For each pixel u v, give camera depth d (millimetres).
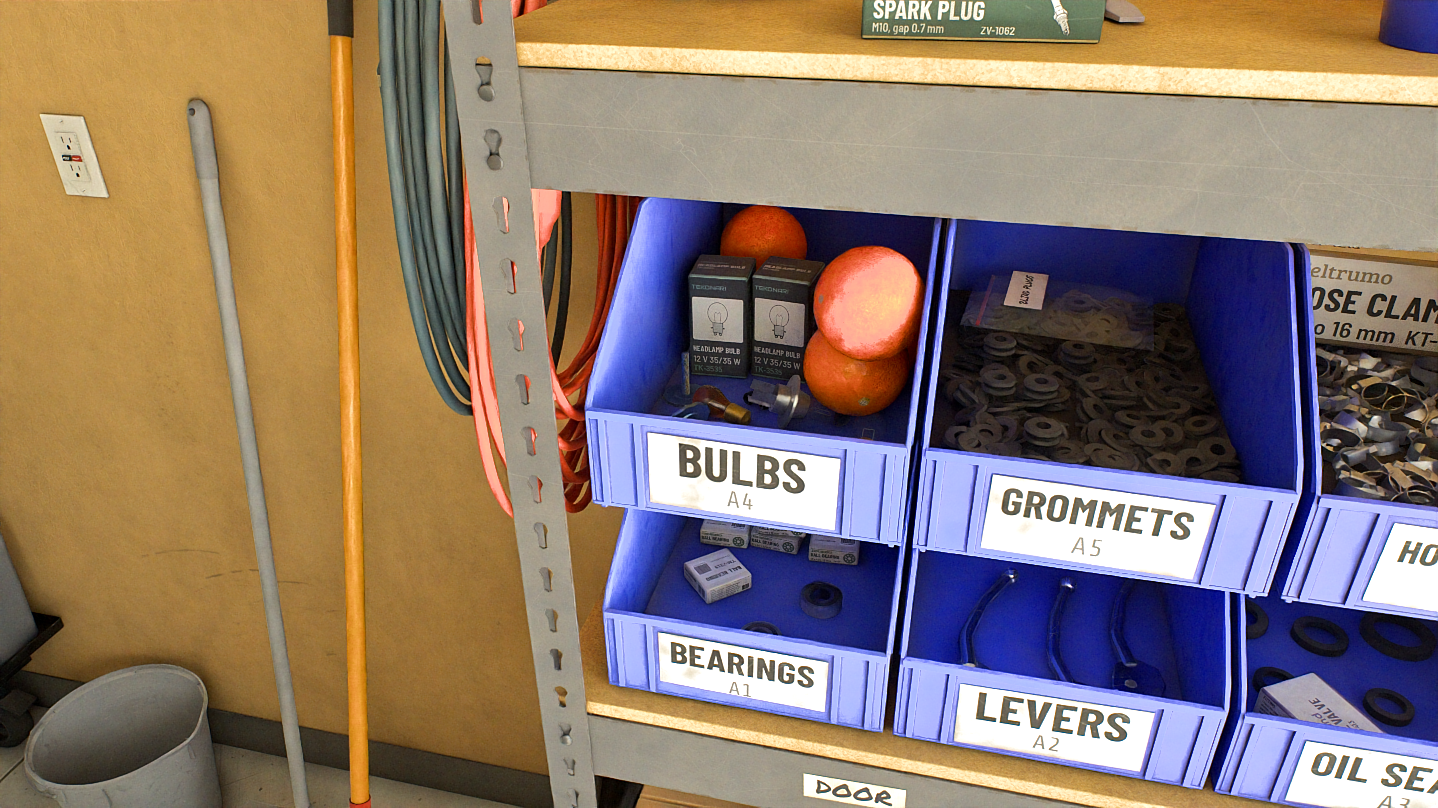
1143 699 662
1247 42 513
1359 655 796
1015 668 787
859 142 514
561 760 808
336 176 1218
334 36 1180
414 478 1562
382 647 1777
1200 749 671
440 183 696
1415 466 656
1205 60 476
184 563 1794
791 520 662
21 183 1464
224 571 1779
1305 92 457
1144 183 490
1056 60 479
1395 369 776
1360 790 658
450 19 531
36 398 1677
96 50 1326
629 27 567
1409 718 731
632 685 776
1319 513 571
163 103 1341
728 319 818
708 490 666
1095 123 482
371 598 1721
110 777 1885
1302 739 650
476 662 1736
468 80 545
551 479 668
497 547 1591
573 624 729
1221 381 750
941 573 888
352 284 1251
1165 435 688
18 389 1677
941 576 884
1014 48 505
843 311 661
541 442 655
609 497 687
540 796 1870
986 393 747
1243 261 728
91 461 1721
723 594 857
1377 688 757
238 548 1740
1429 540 563
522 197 572
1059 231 895
